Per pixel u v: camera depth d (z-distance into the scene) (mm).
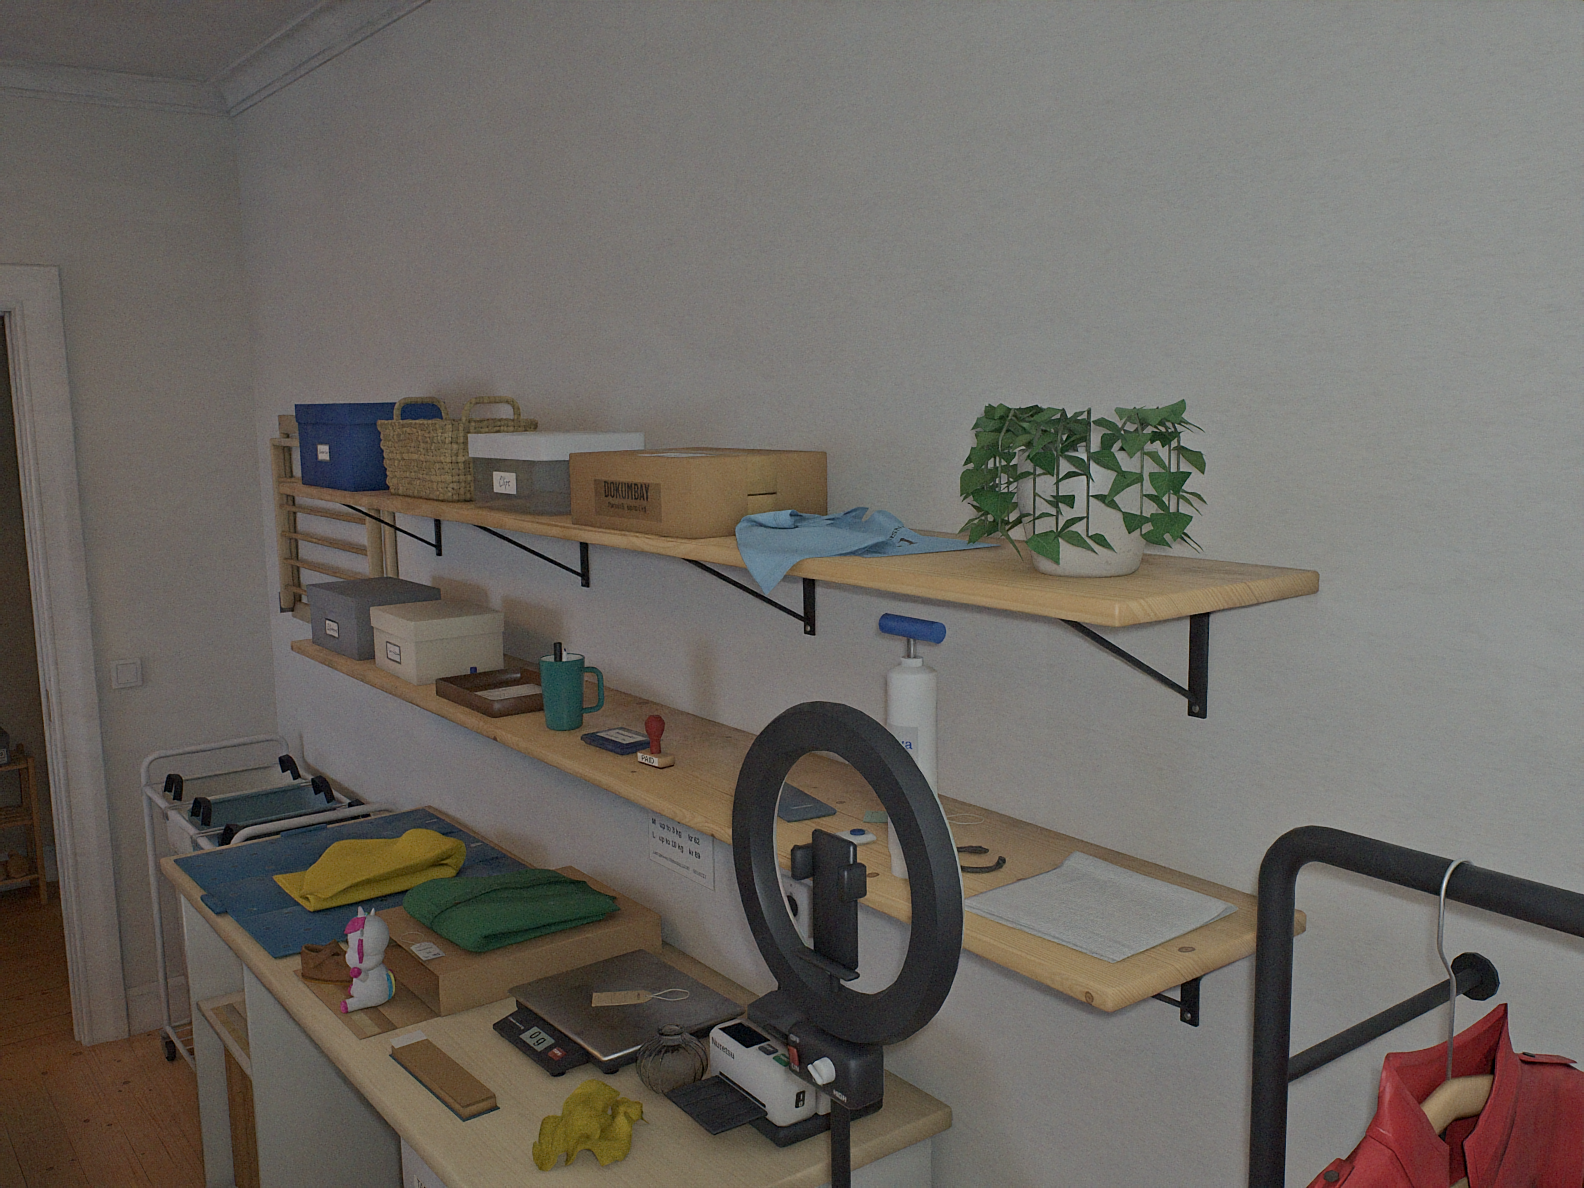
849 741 1222
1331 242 1312
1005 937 1350
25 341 3742
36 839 5126
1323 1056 1116
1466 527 1235
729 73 2052
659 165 2229
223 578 4124
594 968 2252
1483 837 1252
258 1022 2614
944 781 1828
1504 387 1197
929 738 1494
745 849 1374
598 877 2651
